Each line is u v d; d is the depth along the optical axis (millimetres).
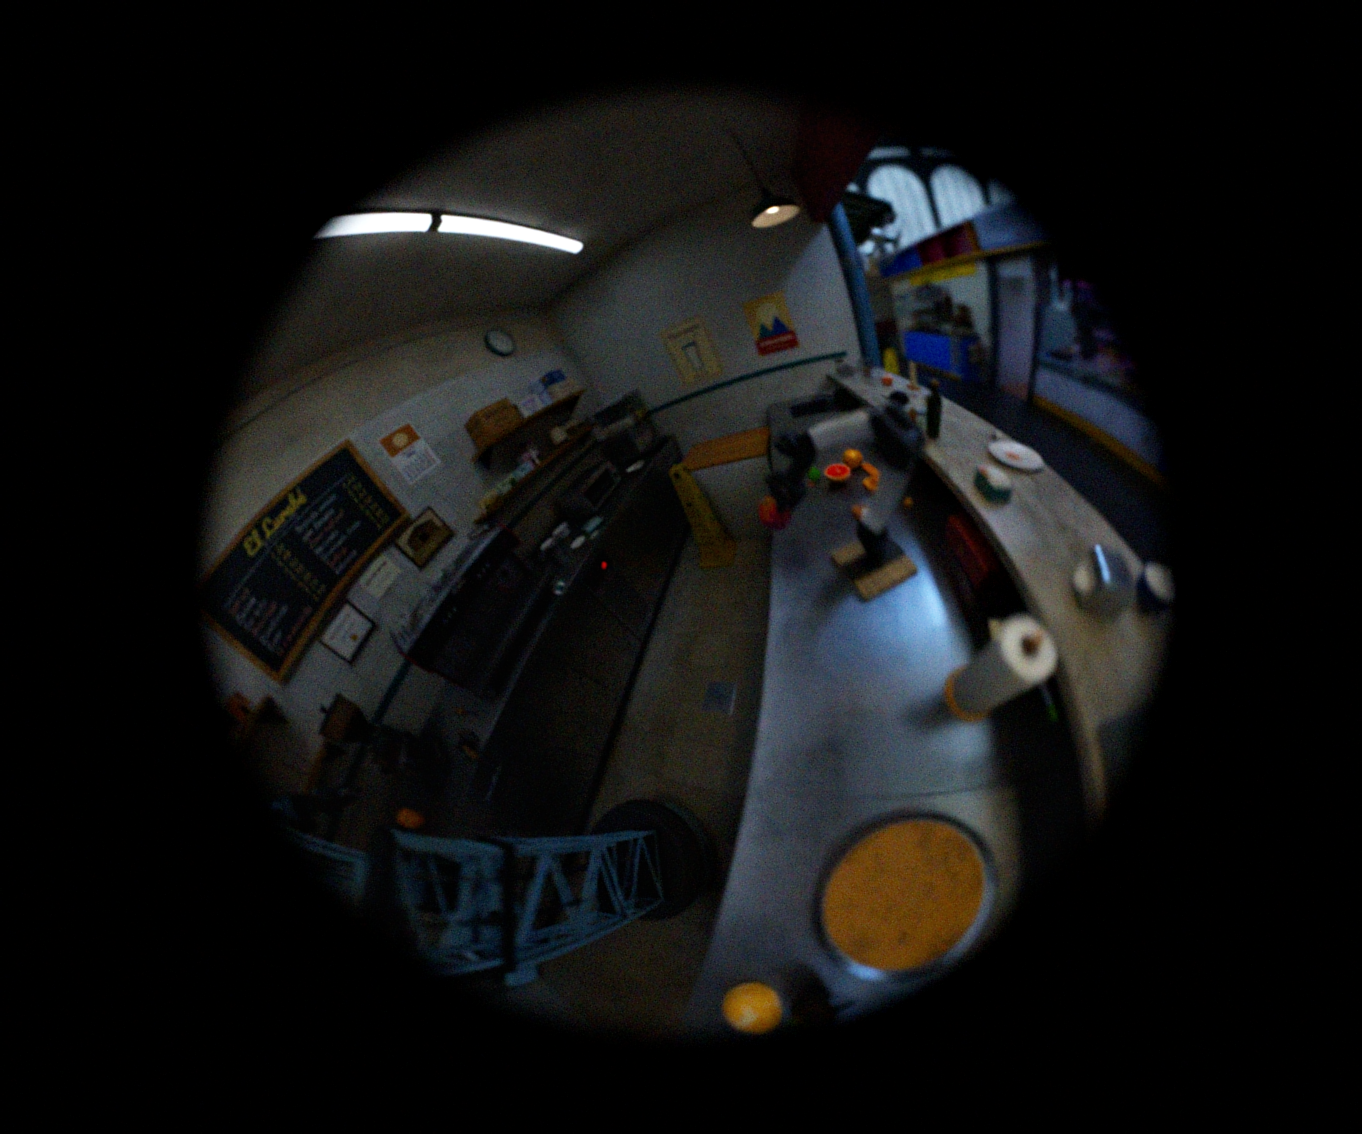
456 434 1193
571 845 457
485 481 1398
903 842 224
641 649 1895
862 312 1286
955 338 2485
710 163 508
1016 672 190
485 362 1303
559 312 1758
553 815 909
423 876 163
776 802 384
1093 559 150
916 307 3257
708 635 1805
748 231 1055
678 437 2645
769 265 1238
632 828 819
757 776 438
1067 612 189
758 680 1432
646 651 1920
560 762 1055
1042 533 288
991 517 388
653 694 1635
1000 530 359
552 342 1845
